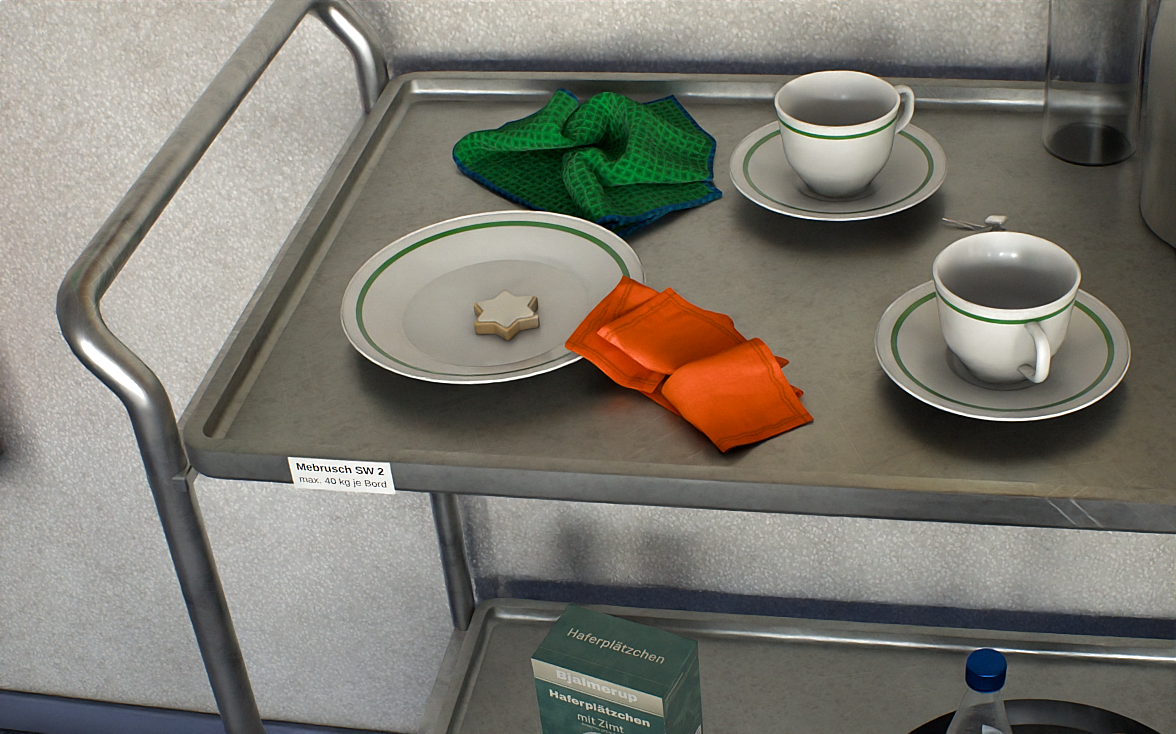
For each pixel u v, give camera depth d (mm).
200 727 1948
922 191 1149
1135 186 1167
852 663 1595
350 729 1910
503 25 1372
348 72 1424
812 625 1616
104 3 1427
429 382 1056
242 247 1550
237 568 1797
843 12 1310
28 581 1877
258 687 1904
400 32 1393
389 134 1312
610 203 1181
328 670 1864
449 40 1389
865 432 982
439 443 1008
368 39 1329
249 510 1743
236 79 1178
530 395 1037
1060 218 1142
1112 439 957
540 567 1712
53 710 1986
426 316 1105
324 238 1195
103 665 1937
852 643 1613
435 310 1109
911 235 1140
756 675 1594
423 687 1850
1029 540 1576
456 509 1606
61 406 1710
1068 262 983
